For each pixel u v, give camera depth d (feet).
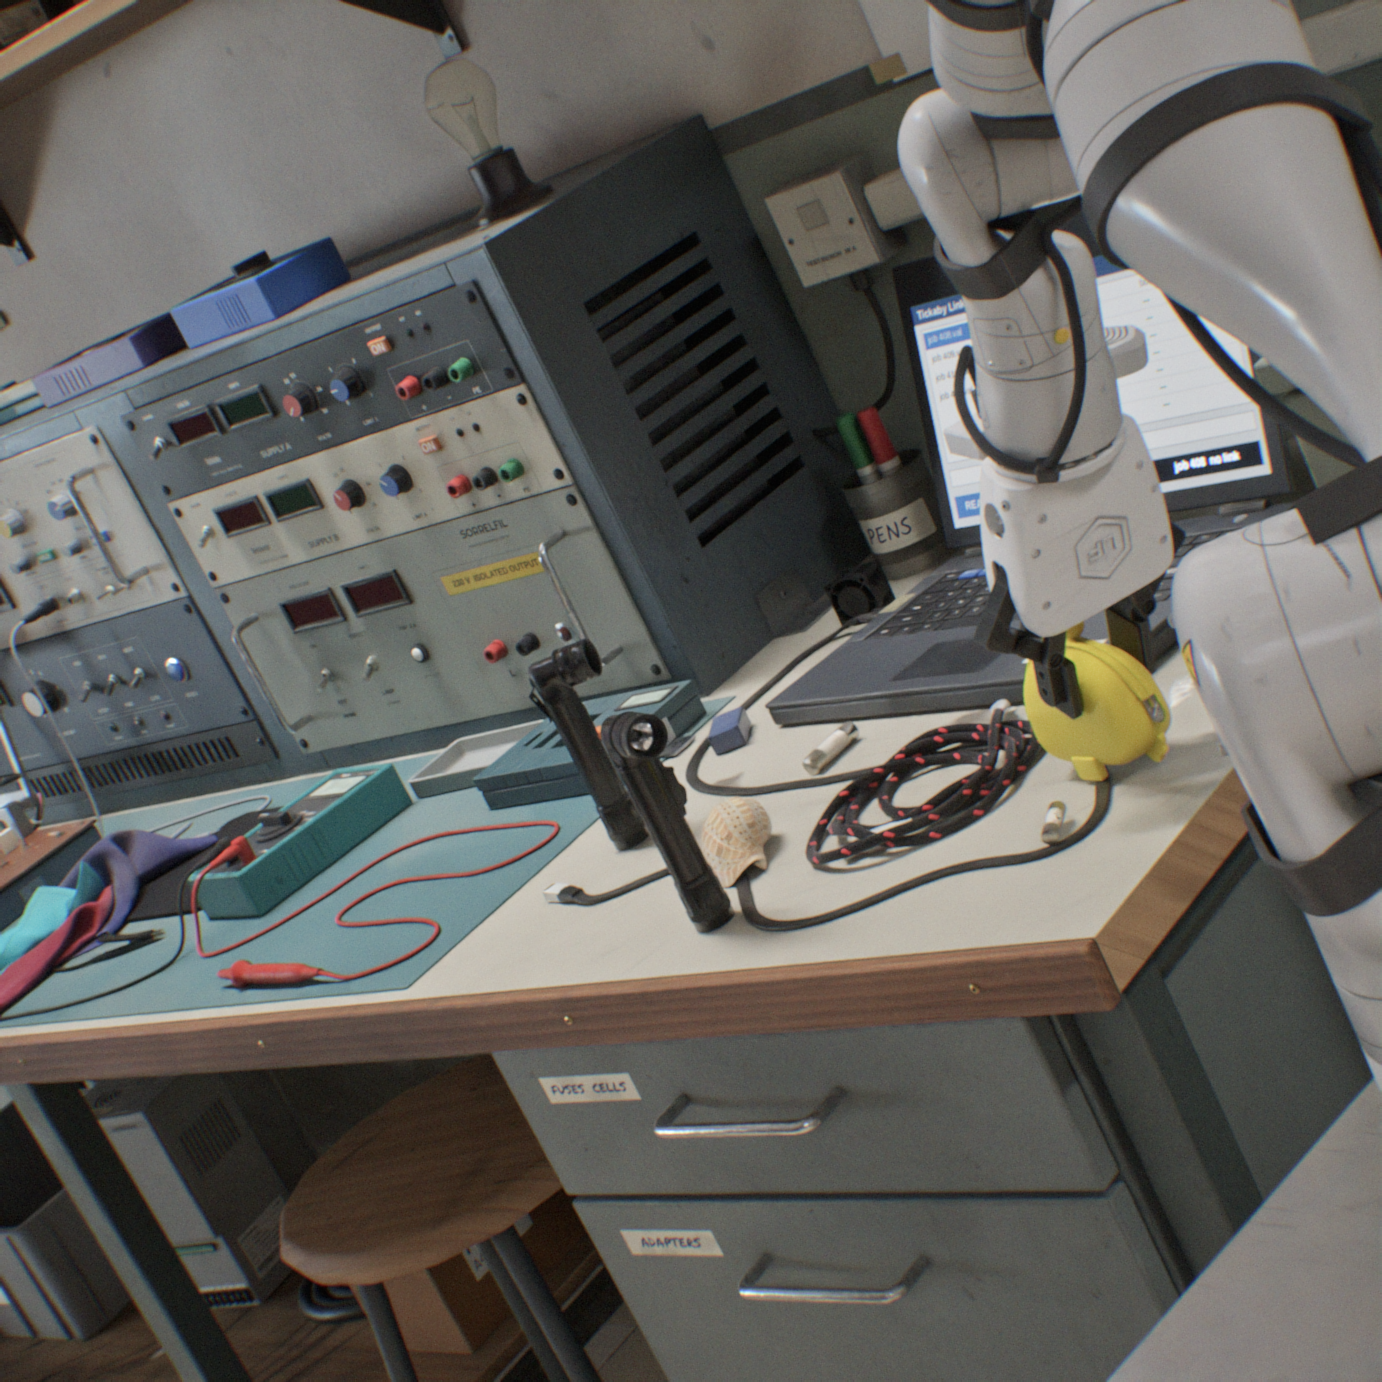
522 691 7.022
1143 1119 4.615
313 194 7.986
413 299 6.522
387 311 6.783
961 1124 4.794
